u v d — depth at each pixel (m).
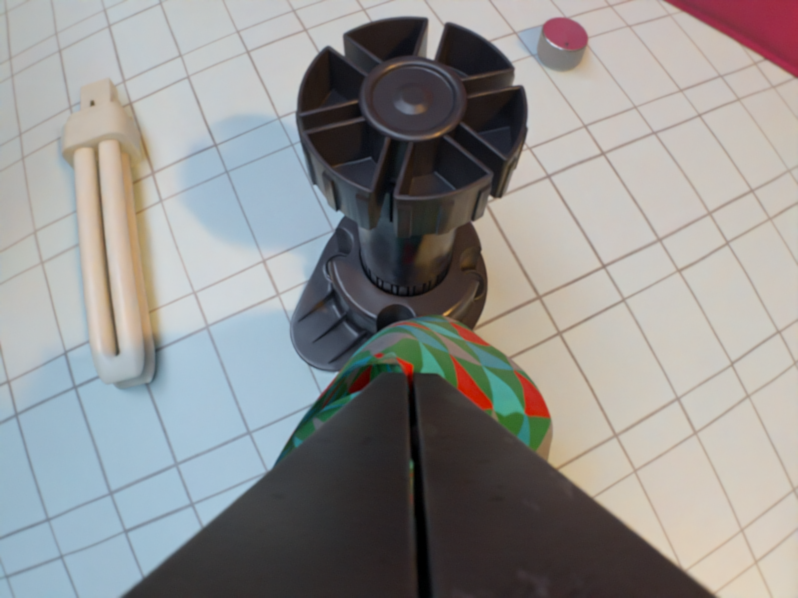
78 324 0.268
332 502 0.068
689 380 0.260
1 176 0.295
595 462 0.249
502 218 0.285
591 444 0.251
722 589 0.229
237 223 0.284
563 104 0.306
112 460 0.248
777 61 0.318
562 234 0.282
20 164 0.297
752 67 0.320
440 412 0.104
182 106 0.306
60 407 0.255
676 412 0.255
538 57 0.316
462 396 0.114
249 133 0.300
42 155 0.299
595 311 0.270
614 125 0.303
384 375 0.130
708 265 0.278
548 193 0.289
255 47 0.319
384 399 0.111
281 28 0.323
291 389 0.259
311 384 0.260
